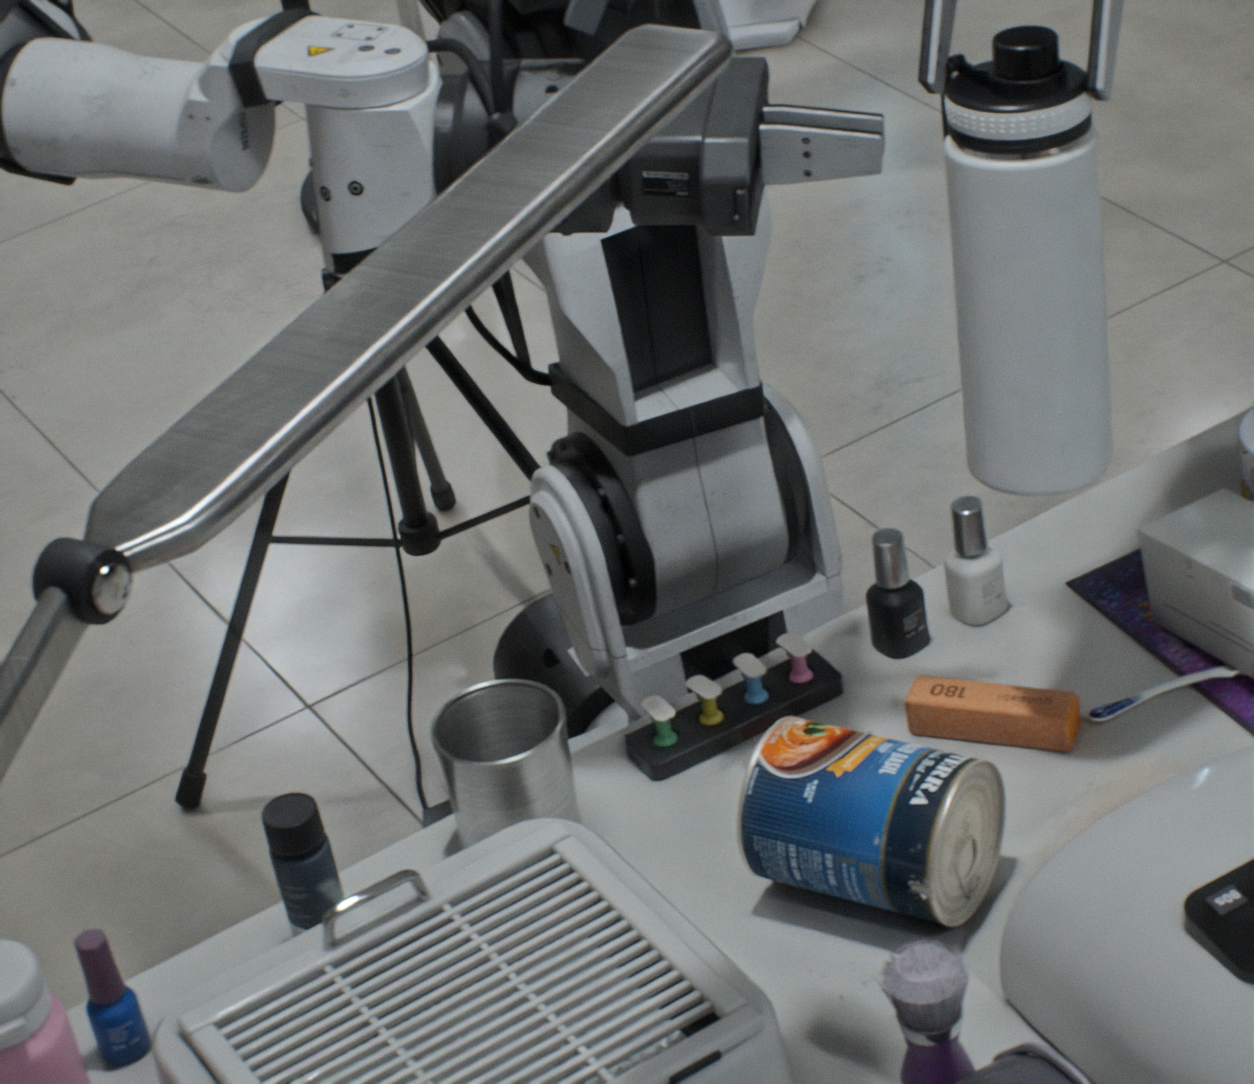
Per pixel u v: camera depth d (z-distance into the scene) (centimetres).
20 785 311.8
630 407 208.0
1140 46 405.9
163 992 166.9
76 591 104.1
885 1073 153.7
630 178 154.4
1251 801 151.7
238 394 112.7
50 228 411.2
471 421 355.3
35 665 103.5
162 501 107.6
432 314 116.0
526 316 373.0
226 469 108.6
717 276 209.2
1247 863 146.9
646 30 132.4
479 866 159.0
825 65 415.4
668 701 221.2
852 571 319.9
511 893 157.2
